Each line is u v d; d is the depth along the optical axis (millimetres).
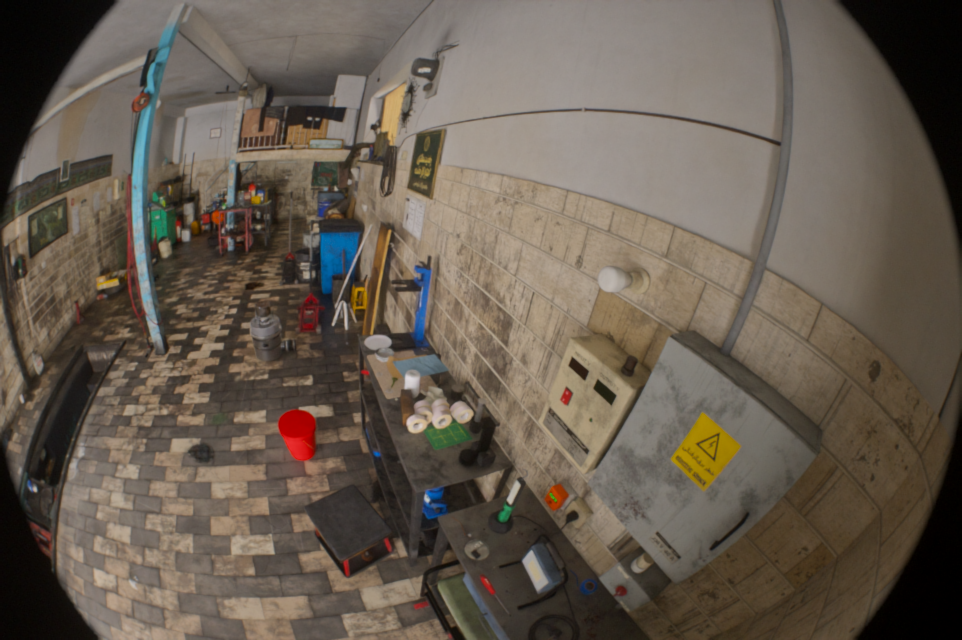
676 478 537
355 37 2917
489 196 1355
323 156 5444
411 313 2417
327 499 1370
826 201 302
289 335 3274
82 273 2067
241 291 3933
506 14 1075
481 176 1400
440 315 1917
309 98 6690
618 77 692
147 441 1460
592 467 786
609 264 841
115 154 2277
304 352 3075
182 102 4002
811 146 292
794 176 357
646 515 594
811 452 282
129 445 1317
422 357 1867
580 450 799
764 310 467
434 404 1441
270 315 2834
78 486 645
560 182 996
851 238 264
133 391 1757
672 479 546
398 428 1354
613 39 652
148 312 2077
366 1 1895
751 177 453
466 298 1610
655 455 591
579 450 802
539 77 988
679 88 539
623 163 763
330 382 2780
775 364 446
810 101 243
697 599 503
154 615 433
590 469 787
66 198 1160
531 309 1167
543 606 753
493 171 1346
